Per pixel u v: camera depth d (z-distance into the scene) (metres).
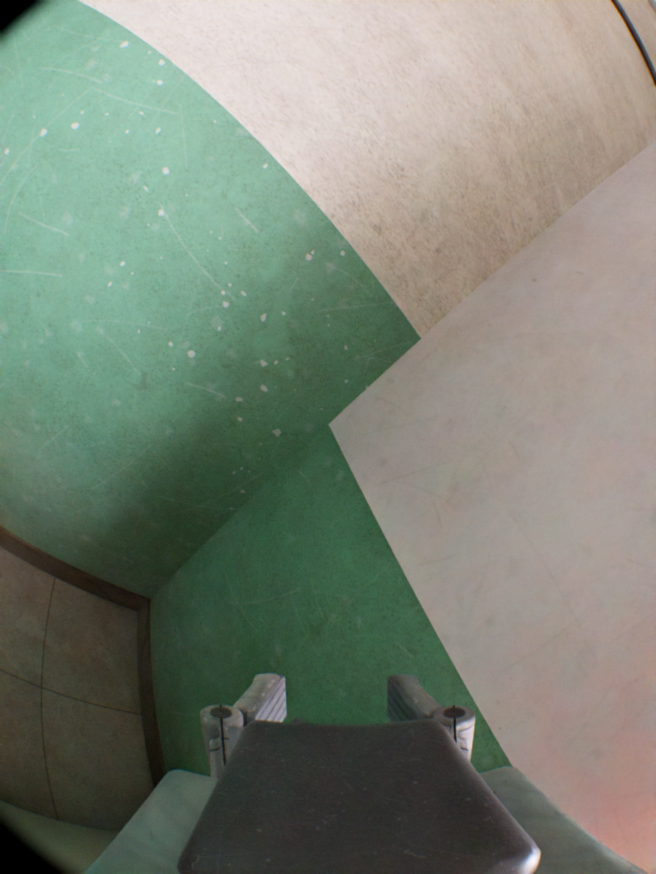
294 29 0.257
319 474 0.651
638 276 0.420
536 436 0.422
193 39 0.211
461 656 0.325
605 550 0.292
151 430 0.574
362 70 0.342
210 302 0.498
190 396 0.573
